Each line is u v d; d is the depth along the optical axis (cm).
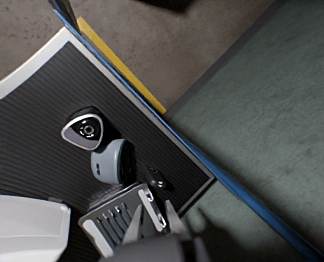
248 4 119.9
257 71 90.9
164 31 107.7
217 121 85.7
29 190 36.8
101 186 41.6
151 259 9.5
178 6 106.1
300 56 80.3
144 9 100.9
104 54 101.1
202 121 92.9
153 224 45.3
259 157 61.5
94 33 96.6
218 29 118.3
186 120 102.8
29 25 88.7
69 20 32.9
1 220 30.8
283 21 105.1
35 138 34.1
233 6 117.0
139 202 41.8
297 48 84.5
